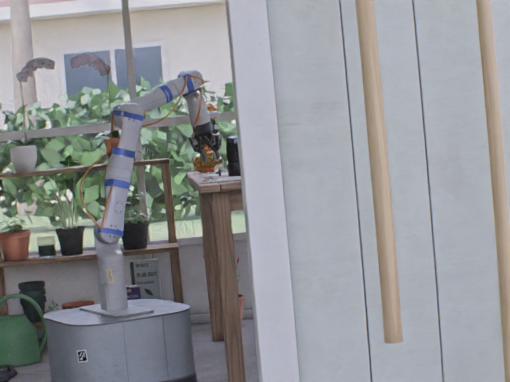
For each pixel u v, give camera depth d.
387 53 2.369
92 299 6.100
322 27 2.358
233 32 2.323
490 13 2.299
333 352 2.391
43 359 5.477
